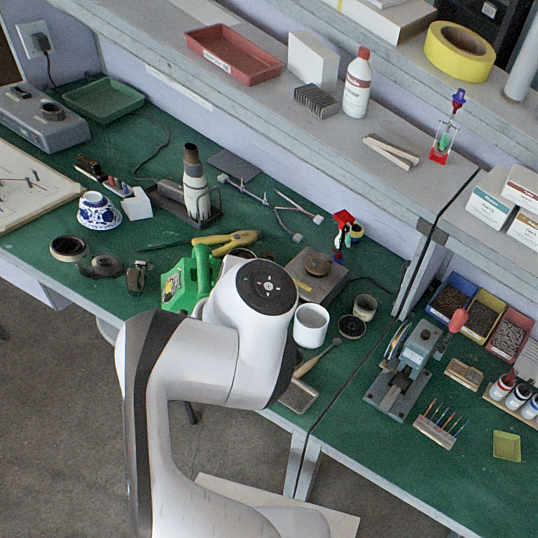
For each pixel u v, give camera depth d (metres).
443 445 1.224
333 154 1.086
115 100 1.477
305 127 1.087
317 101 1.115
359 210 1.493
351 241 1.497
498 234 1.129
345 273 1.316
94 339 1.846
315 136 1.082
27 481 1.527
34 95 1.286
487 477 1.227
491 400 1.354
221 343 0.498
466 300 1.523
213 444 1.792
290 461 1.316
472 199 1.107
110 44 1.436
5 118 1.243
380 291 1.444
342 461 1.160
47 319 1.824
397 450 1.178
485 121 1.213
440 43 1.175
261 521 0.442
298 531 0.723
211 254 1.156
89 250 1.170
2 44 2.225
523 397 1.298
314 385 1.194
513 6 3.183
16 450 1.562
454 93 1.195
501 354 1.447
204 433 1.802
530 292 1.133
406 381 1.281
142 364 0.450
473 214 1.134
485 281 1.484
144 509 0.403
